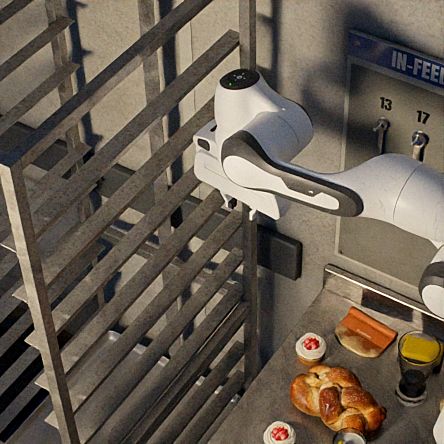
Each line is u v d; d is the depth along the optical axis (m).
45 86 2.435
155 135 2.488
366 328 2.513
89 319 3.062
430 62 2.015
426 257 2.357
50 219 1.794
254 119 1.855
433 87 2.050
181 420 2.674
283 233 2.600
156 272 2.209
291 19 2.159
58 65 2.492
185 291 2.989
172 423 2.668
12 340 2.699
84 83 2.652
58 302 3.427
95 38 2.523
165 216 2.144
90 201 2.965
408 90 2.089
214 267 2.843
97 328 2.112
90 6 2.461
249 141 1.800
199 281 2.724
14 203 1.650
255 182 1.815
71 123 1.689
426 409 2.362
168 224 2.680
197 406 2.702
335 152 2.331
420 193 1.715
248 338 2.762
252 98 1.858
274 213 2.009
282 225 2.583
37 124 2.872
